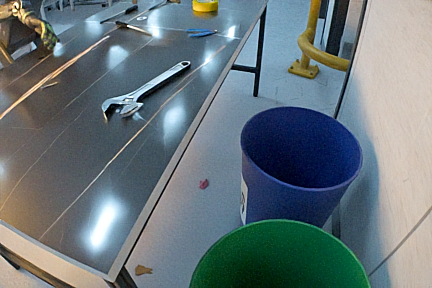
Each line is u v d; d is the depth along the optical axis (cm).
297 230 63.9
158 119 59.5
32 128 57.1
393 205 64.1
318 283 68.5
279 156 111.7
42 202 42.0
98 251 36.3
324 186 105.3
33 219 39.3
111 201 43.1
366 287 49.9
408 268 47.7
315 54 169.0
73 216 40.5
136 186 45.7
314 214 79.3
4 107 64.0
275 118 99.8
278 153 110.6
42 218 39.7
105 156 50.8
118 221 40.4
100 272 34.2
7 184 44.4
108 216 40.9
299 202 74.7
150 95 66.7
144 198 43.9
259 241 67.6
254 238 66.2
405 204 57.5
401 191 61.3
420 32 59.2
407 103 65.8
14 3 82.6
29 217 39.5
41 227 38.4
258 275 80.2
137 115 60.6
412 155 58.9
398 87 73.1
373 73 99.1
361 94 113.1
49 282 75.9
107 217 40.8
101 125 57.9
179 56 83.5
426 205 47.8
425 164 51.7
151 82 68.9
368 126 97.8
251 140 98.1
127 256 41.5
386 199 69.5
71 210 41.3
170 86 69.9
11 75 78.6
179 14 118.5
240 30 102.2
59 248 36.0
